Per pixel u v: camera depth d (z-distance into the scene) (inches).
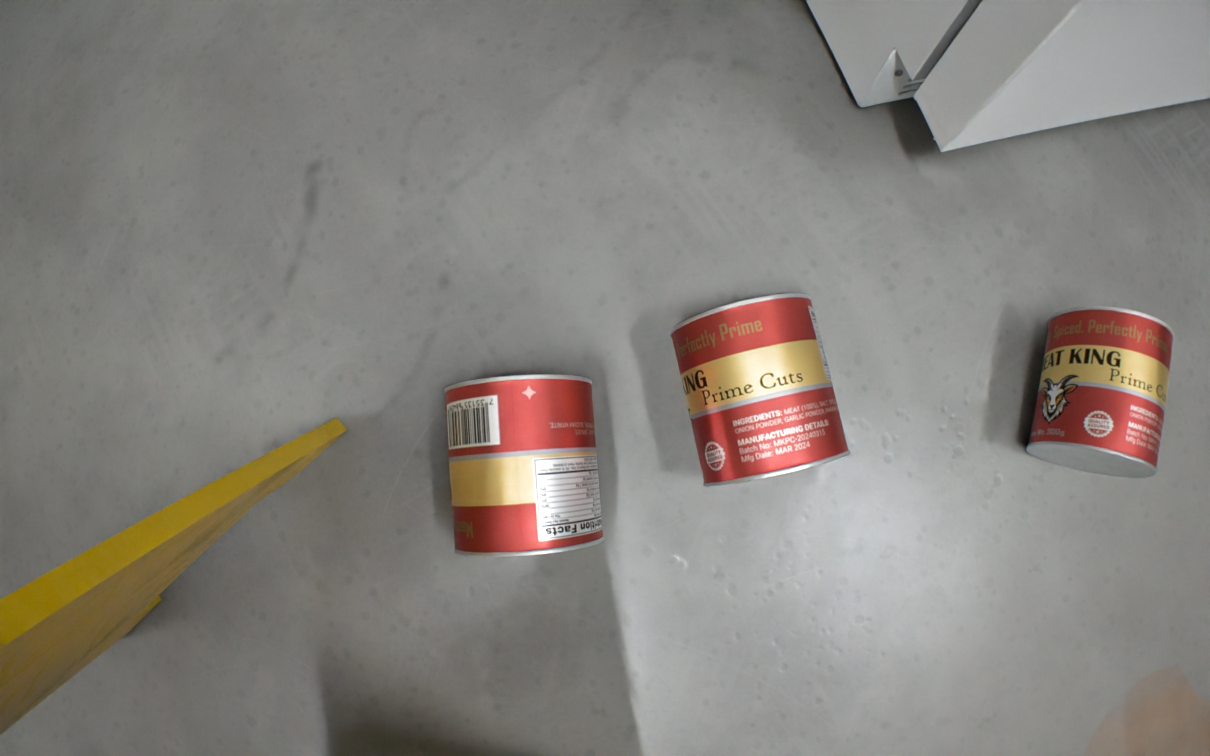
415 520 16.76
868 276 17.37
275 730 16.02
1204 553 16.04
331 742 15.97
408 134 18.21
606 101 18.20
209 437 17.16
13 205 18.48
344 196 18.00
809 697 15.94
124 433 17.23
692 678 16.09
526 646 16.28
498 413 13.36
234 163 18.29
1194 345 16.90
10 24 19.77
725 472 13.79
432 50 18.60
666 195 17.77
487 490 13.23
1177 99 13.85
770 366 13.37
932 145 17.87
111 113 18.78
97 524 16.88
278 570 16.63
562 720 16.00
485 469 13.29
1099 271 17.27
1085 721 15.52
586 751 15.87
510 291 17.50
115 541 7.23
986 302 17.21
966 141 13.70
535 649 16.26
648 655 16.19
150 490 16.99
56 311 17.84
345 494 16.88
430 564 16.60
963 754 15.56
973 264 17.36
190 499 9.30
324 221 17.92
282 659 16.30
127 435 17.22
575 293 17.46
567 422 13.84
